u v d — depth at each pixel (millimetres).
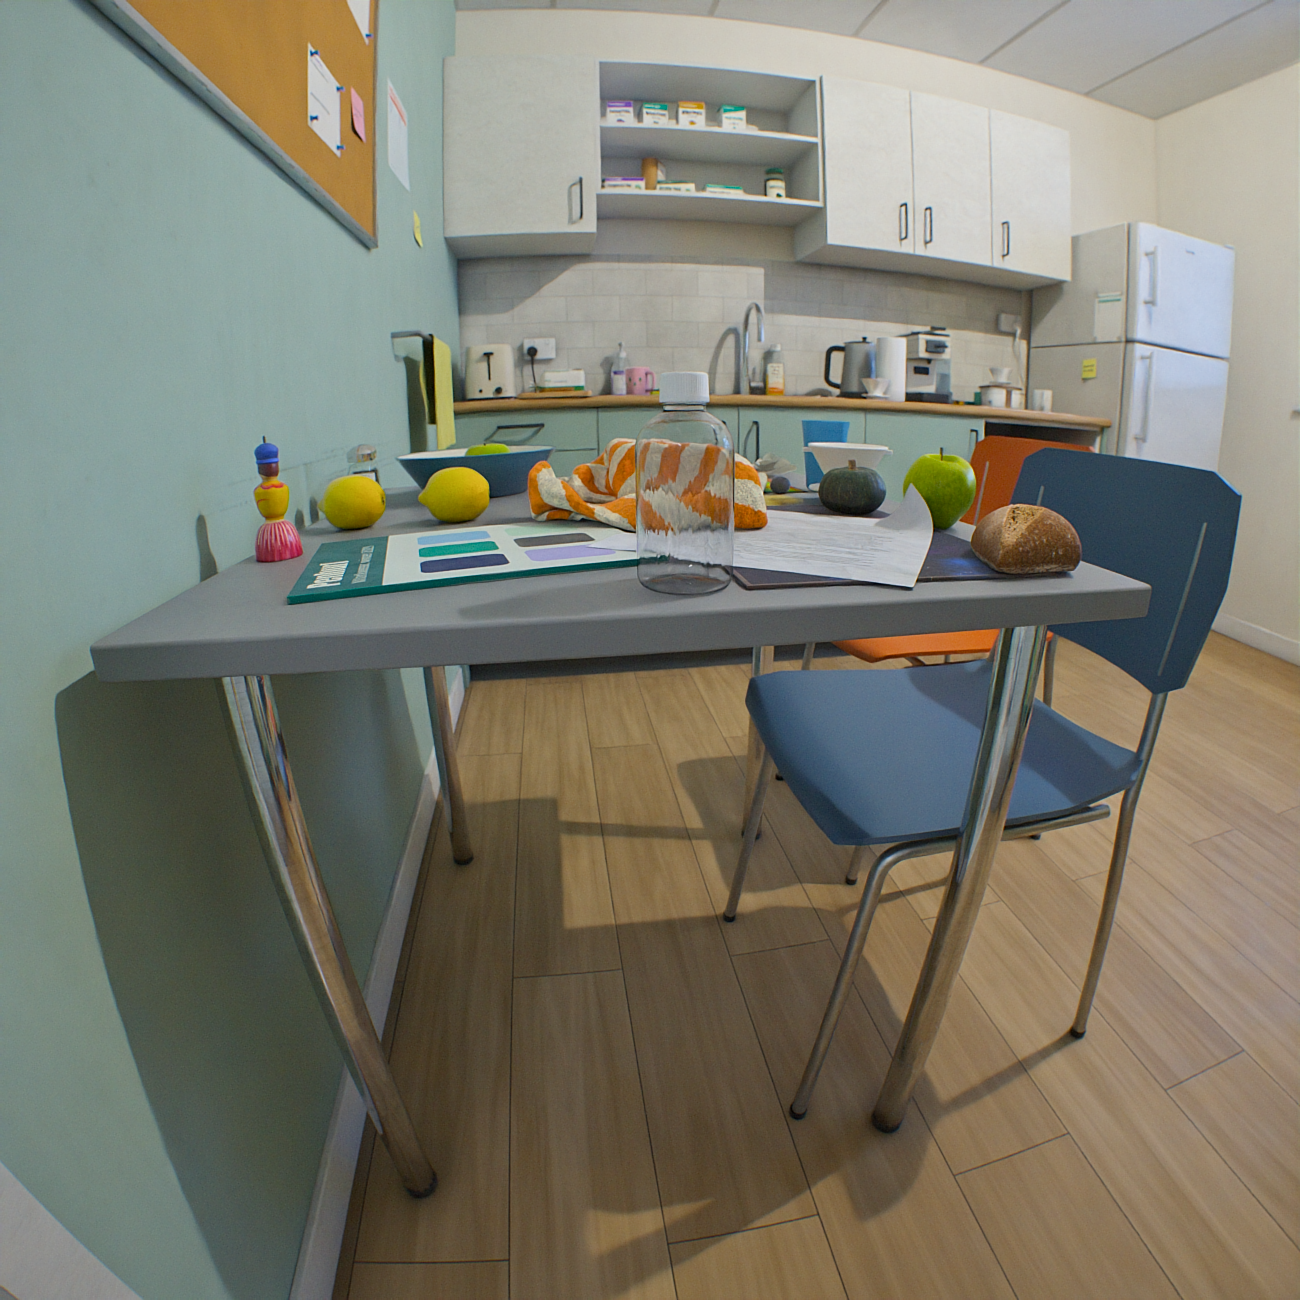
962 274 2316
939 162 1980
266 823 432
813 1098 747
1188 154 2155
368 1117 711
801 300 2394
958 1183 601
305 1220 504
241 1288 368
